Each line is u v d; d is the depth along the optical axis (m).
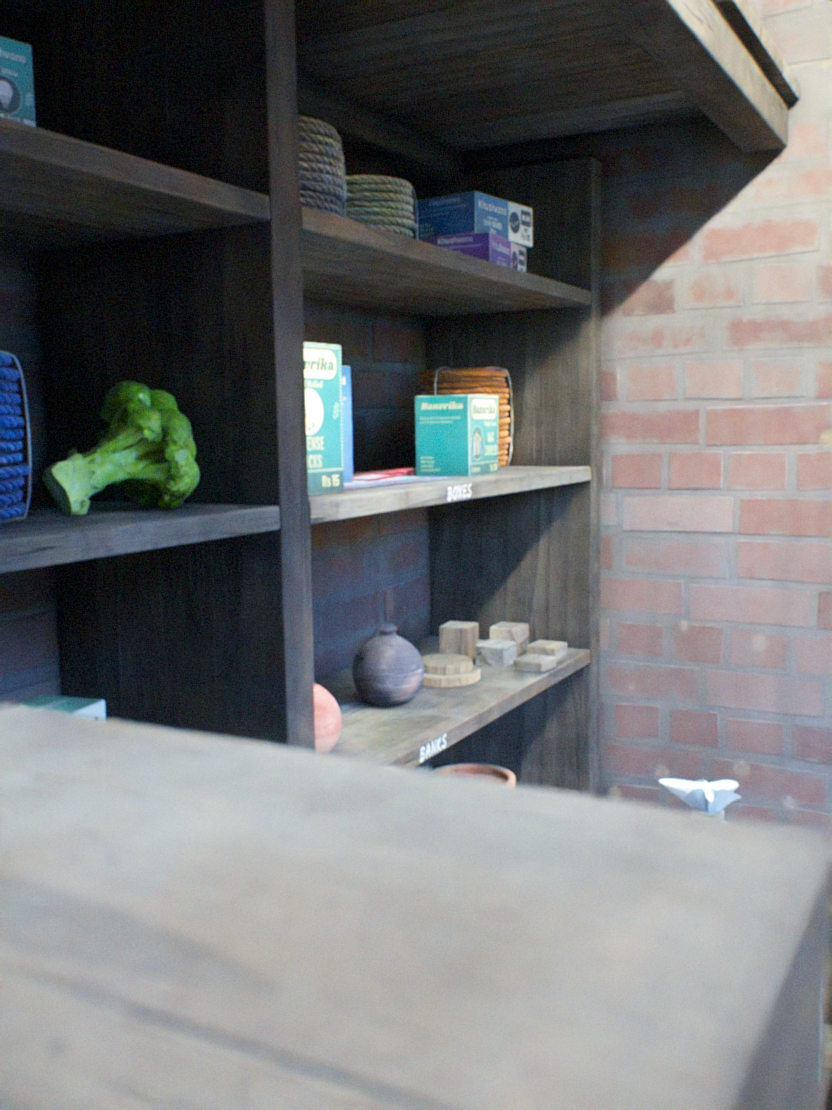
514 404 2.251
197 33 1.232
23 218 1.171
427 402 1.851
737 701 2.157
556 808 0.139
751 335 2.065
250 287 1.236
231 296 1.250
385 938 0.105
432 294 1.919
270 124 1.202
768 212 2.027
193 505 1.273
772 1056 0.098
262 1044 0.087
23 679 1.412
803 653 2.086
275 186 1.215
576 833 0.131
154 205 1.115
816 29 1.950
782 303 2.033
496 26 1.575
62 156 0.942
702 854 0.124
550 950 0.102
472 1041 0.087
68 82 1.334
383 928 0.107
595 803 0.141
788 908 0.111
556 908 0.111
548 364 2.205
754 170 2.031
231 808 0.141
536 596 2.277
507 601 2.311
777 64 1.774
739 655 2.145
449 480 1.739
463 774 2.248
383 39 1.620
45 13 1.341
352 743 1.599
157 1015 0.092
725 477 2.121
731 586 2.140
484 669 2.066
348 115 1.905
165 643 1.361
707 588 2.162
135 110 1.288
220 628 1.315
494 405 1.939
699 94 1.656
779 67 1.790
